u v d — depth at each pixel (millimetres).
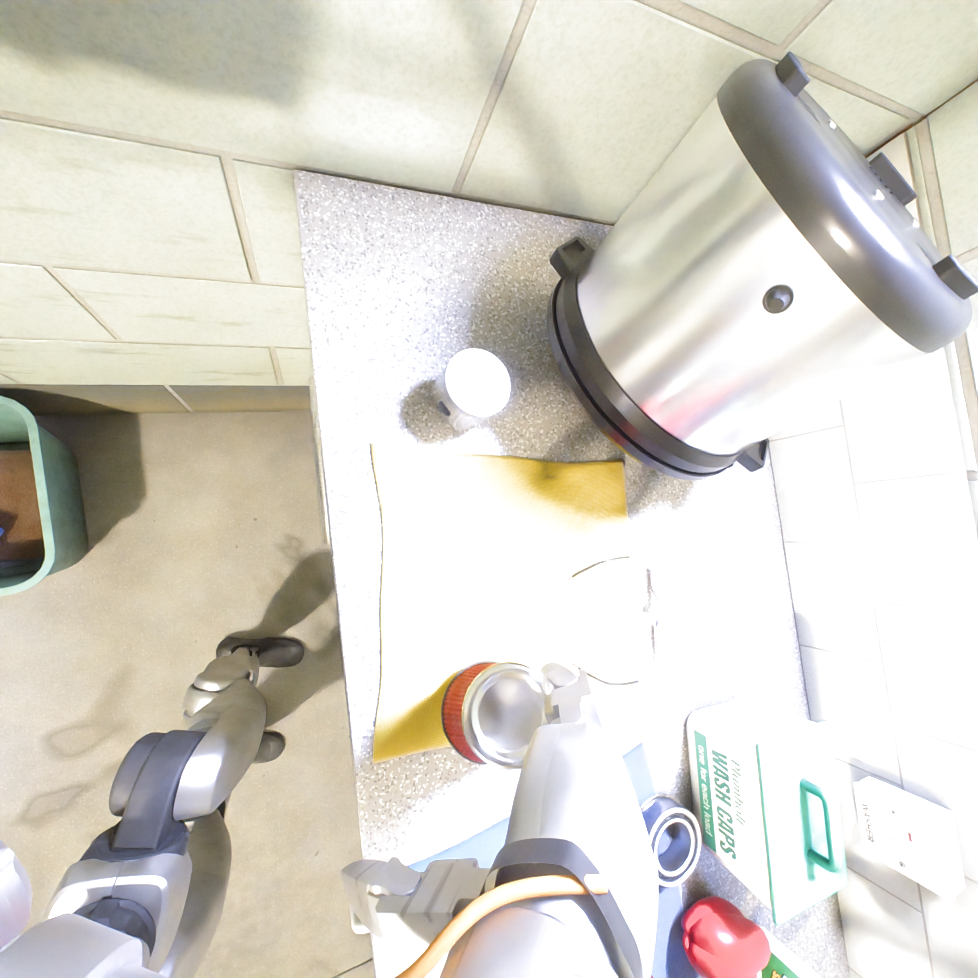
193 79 345
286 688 1183
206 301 652
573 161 473
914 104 452
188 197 458
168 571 1108
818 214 262
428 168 458
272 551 1200
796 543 632
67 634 1024
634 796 195
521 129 426
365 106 384
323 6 308
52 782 991
